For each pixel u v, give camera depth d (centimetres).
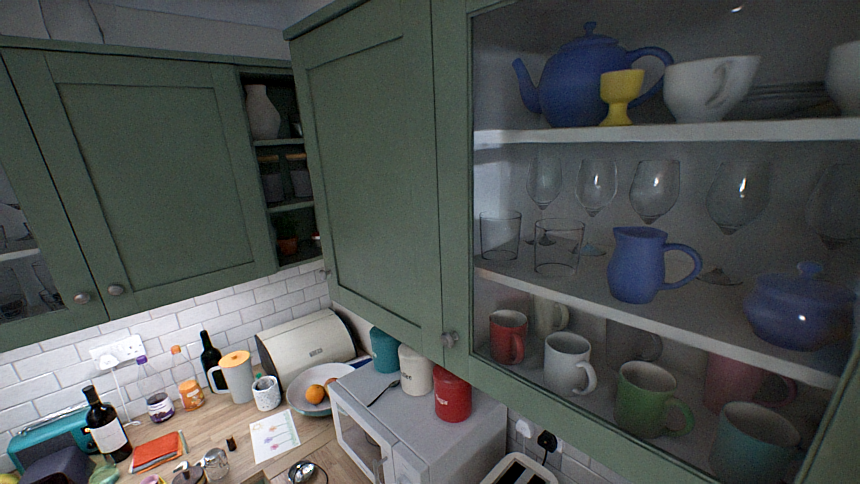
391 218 78.6
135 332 136.9
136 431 136.7
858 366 31.5
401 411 103.6
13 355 116.0
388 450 94.4
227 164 118.2
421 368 105.8
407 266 79.2
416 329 82.0
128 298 107.8
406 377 107.8
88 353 128.8
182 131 108.0
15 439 115.4
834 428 33.8
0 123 83.7
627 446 50.4
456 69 54.2
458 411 97.0
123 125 98.8
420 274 75.1
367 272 93.1
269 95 148.5
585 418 54.4
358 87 74.4
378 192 79.5
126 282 106.5
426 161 64.4
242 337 165.3
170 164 107.9
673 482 46.9
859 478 33.5
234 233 124.5
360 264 94.7
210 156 114.4
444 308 72.3
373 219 84.1
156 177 106.3
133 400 141.8
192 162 111.5
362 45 68.6
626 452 50.8
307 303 184.1
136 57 96.9
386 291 88.7
